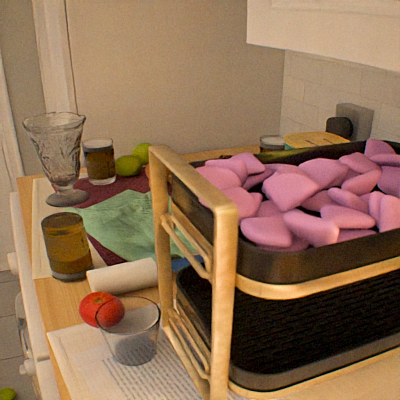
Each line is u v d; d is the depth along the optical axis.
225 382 0.463
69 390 0.525
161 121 1.261
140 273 0.698
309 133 1.030
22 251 0.904
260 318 0.584
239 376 0.449
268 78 1.314
